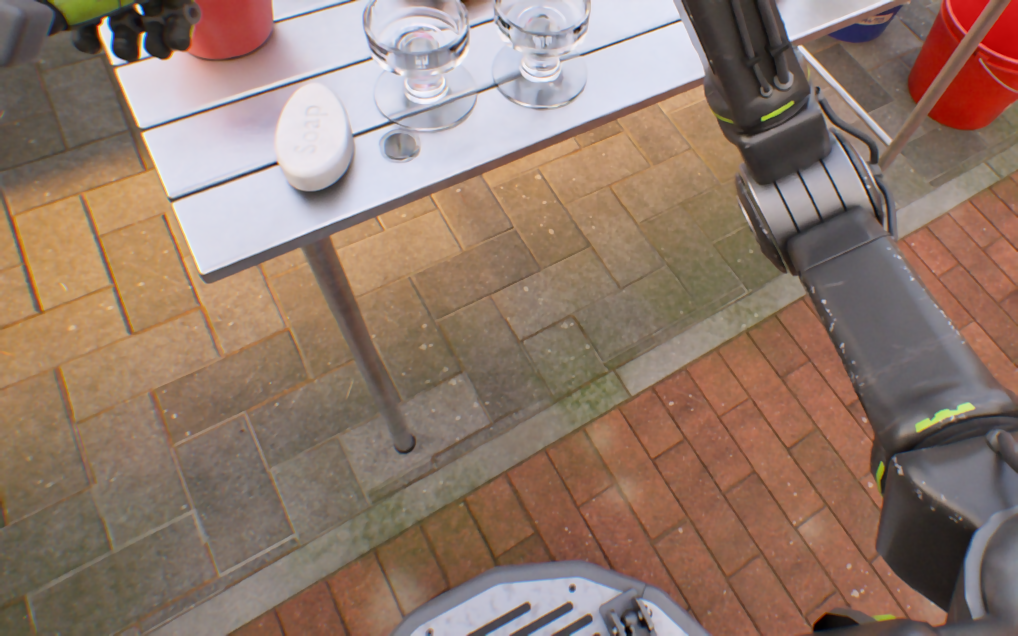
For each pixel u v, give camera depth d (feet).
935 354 1.236
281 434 3.783
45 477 3.521
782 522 3.933
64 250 4.120
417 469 3.794
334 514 3.626
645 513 3.850
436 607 2.779
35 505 3.455
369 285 4.288
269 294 4.165
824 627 1.012
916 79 5.697
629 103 2.213
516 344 4.232
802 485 4.051
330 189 1.900
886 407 1.205
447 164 1.995
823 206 1.632
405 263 4.395
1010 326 4.815
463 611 2.783
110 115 4.622
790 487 4.036
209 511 3.551
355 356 2.722
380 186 1.927
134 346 3.903
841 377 4.433
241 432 3.759
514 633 2.767
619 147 5.102
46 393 3.716
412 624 2.739
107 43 2.036
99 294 4.020
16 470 3.518
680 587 3.689
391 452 3.818
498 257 4.509
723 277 4.677
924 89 5.618
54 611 3.256
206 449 3.692
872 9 2.633
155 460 3.633
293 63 2.097
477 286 4.386
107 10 1.223
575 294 4.454
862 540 3.947
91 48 1.409
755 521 3.915
